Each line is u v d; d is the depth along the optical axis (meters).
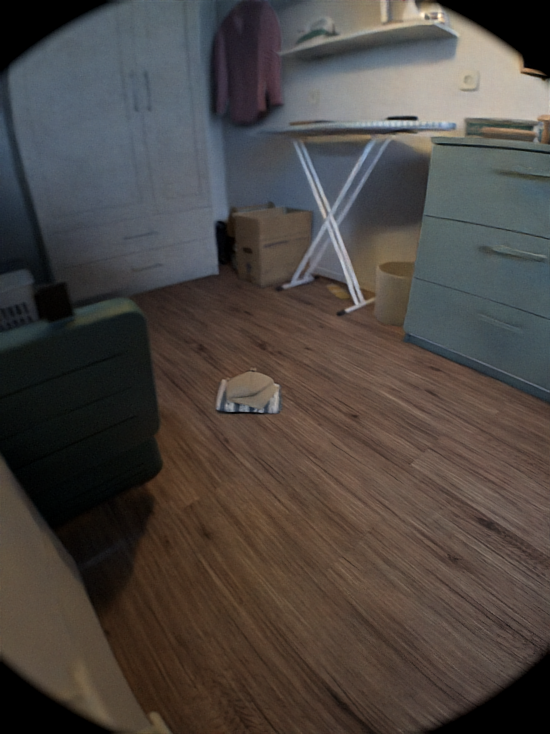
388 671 0.535
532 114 1.108
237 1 1.911
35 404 0.532
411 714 0.468
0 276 1.714
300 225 2.120
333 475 0.914
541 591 0.617
